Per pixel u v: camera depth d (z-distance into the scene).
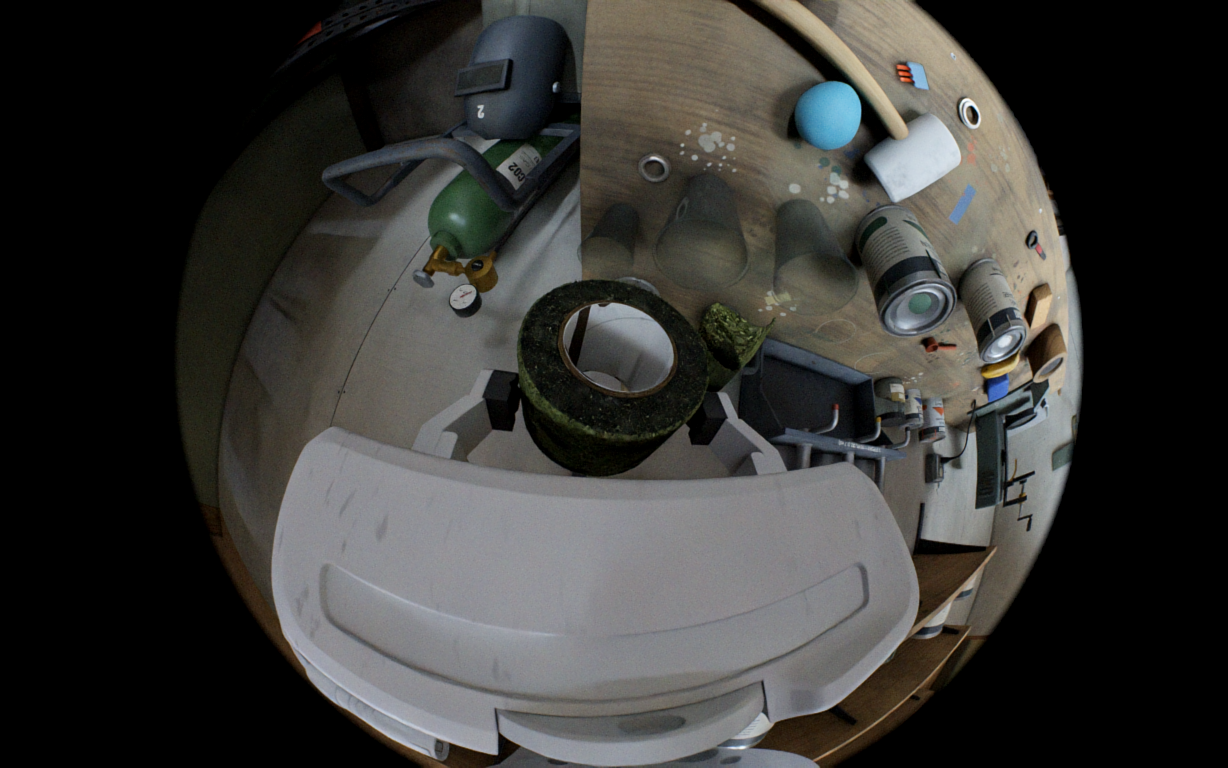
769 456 0.088
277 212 0.408
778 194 0.261
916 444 0.557
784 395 0.549
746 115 0.190
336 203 0.709
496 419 0.094
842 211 0.241
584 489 0.061
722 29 0.112
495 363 0.523
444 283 0.582
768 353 0.568
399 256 0.603
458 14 0.329
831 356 0.513
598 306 0.114
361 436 0.052
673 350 0.108
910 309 0.192
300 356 0.436
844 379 0.567
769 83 0.149
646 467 0.481
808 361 0.548
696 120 0.212
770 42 0.108
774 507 0.063
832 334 0.450
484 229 0.452
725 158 0.244
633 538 0.053
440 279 0.585
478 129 0.386
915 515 0.459
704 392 0.100
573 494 0.059
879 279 0.210
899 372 0.467
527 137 0.458
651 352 0.125
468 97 0.318
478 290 0.432
